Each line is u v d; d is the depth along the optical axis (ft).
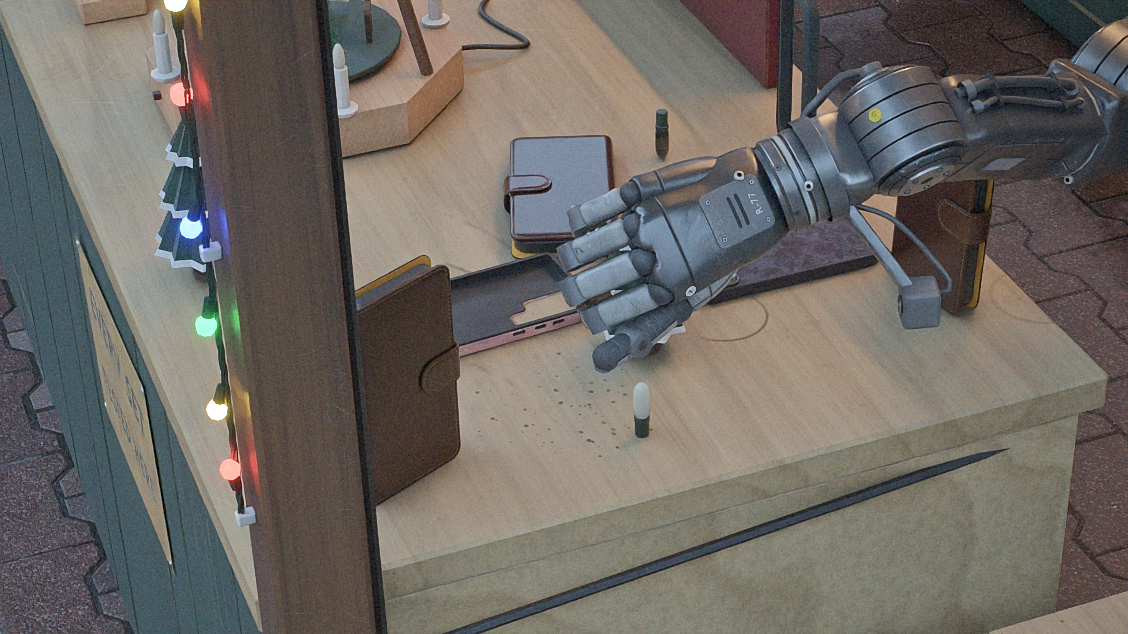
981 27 13.045
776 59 6.614
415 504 5.156
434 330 5.062
